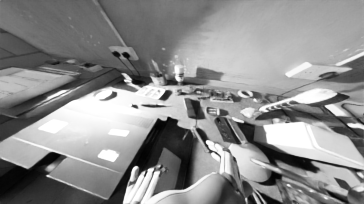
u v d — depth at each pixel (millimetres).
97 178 184
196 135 300
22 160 204
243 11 229
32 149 221
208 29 283
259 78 433
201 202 54
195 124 345
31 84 422
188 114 359
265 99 459
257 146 288
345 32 226
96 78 499
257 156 254
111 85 526
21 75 482
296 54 298
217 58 377
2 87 401
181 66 403
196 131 309
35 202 618
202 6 236
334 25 218
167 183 219
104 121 284
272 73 390
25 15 378
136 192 143
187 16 263
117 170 194
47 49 588
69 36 438
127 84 520
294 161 260
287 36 258
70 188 671
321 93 222
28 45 578
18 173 689
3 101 302
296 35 251
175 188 214
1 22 446
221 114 382
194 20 269
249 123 332
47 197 636
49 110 367
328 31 230
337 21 211
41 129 260
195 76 524
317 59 298
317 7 198
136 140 242
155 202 53
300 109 412
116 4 273
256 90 501
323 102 222
